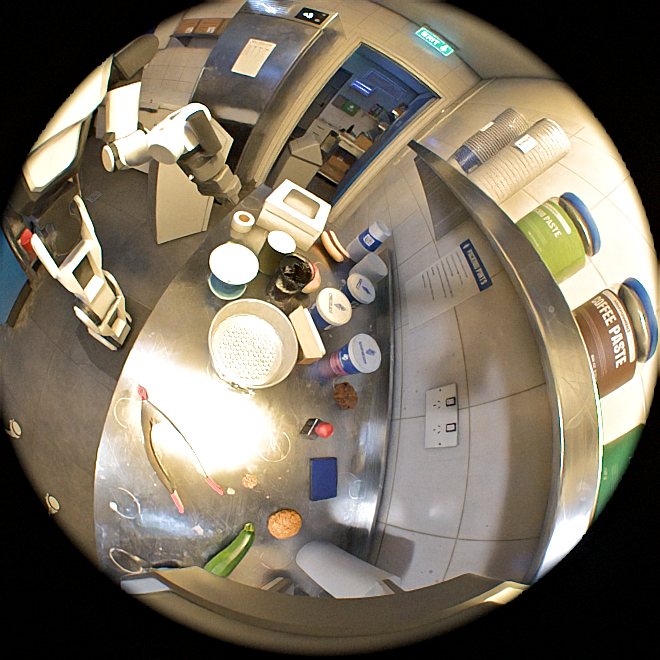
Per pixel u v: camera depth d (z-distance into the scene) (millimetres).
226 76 616
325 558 233
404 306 697
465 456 297
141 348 316
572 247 103
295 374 497
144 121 759
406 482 372
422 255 715
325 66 864
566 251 112
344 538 340
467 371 395
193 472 275
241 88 726
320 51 600
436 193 522
